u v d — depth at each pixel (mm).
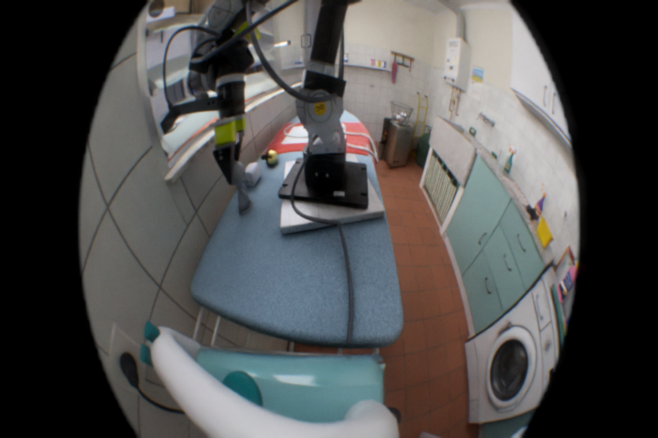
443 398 533
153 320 100
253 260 222
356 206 264
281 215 258
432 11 909
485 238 705
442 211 1370
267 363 102
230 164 202
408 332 885
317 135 223
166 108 1162
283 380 90
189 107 137
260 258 224
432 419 467
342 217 255
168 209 158
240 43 131
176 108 118
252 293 190
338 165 251
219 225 267
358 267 216
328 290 196
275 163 397
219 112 172
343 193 275
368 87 2190
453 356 695
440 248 1291
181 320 171
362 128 577
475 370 490
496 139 738
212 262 215
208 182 267
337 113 204
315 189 283
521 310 242
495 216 599
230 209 295
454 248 1112
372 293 192
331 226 262
